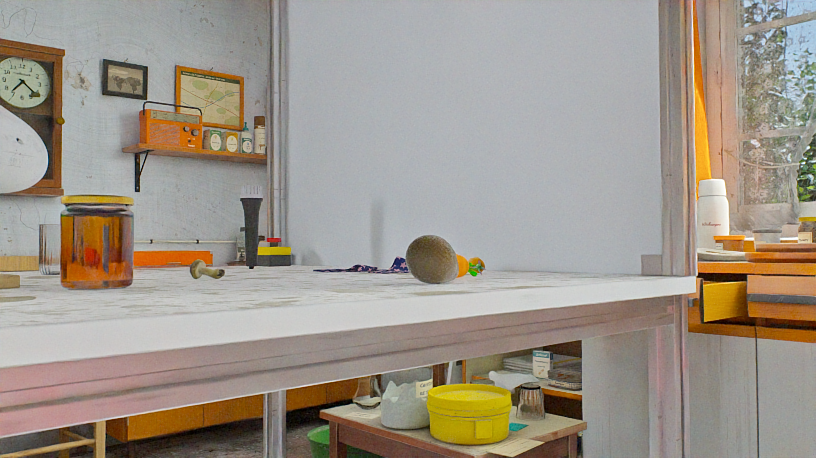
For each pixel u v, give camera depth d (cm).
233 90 360.0
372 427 187.6
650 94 123.5
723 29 268.5
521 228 143.8
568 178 135.7
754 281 175.2
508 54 147.0
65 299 71.7
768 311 172.6
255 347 61.0
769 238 214.3
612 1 129.3
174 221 338.6
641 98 124.7
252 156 345.4
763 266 178.7
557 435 181.4
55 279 119.0
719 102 269.2
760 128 251.4
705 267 189.8
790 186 244.6
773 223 250.8
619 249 127.5
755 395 179.8
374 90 178.7
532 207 141.9
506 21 147.5
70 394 51.6
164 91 336.8
